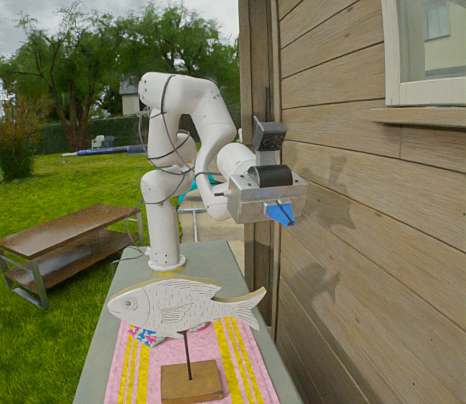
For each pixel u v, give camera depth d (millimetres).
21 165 7591
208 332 633
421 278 478
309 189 959
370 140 613
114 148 11653
